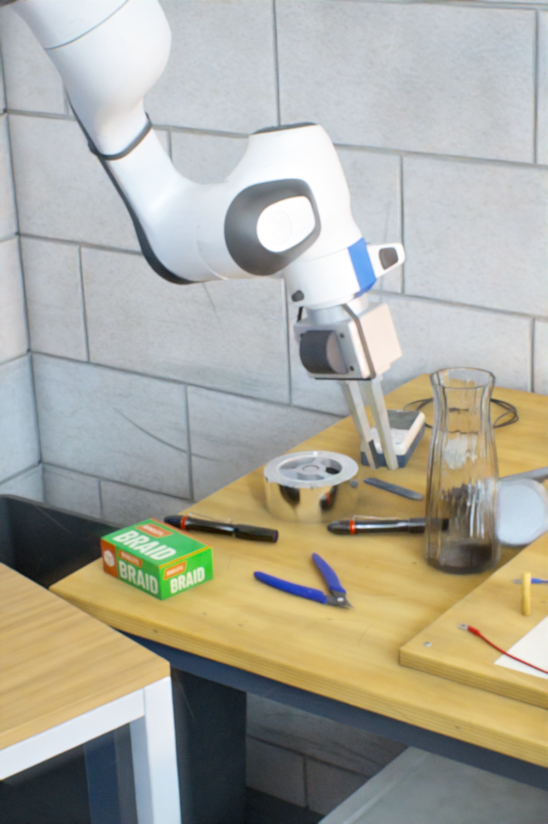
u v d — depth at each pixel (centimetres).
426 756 228.5
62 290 272.4
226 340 255.3
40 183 267.8
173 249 167.0
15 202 273.1
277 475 190.9
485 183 220.8
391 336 173.7
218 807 250.5
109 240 263.0
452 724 150.3
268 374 252.6
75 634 161.4
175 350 262.1
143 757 158.0
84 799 240.5
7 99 266.3
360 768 266.9
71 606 166.9
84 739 151.5
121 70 150.8
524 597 162.0
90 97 154.3
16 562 273.7
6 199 270.8
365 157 230.4
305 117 234.2
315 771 272.9
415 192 227.5
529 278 221.4
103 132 161.0
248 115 239.8
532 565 172.9
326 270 168.5
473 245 224.8
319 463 193.7
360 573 176.8
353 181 232.8
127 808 185.9
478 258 225.0
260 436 257.4
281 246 162.0
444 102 220.6
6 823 254.0
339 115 230.8
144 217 168.4
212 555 182.3
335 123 231.6
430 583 174.0
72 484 285.4
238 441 260.3
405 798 219.8
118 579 177.8
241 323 252.6
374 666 158.5
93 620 163.9
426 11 218.0
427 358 234.8
